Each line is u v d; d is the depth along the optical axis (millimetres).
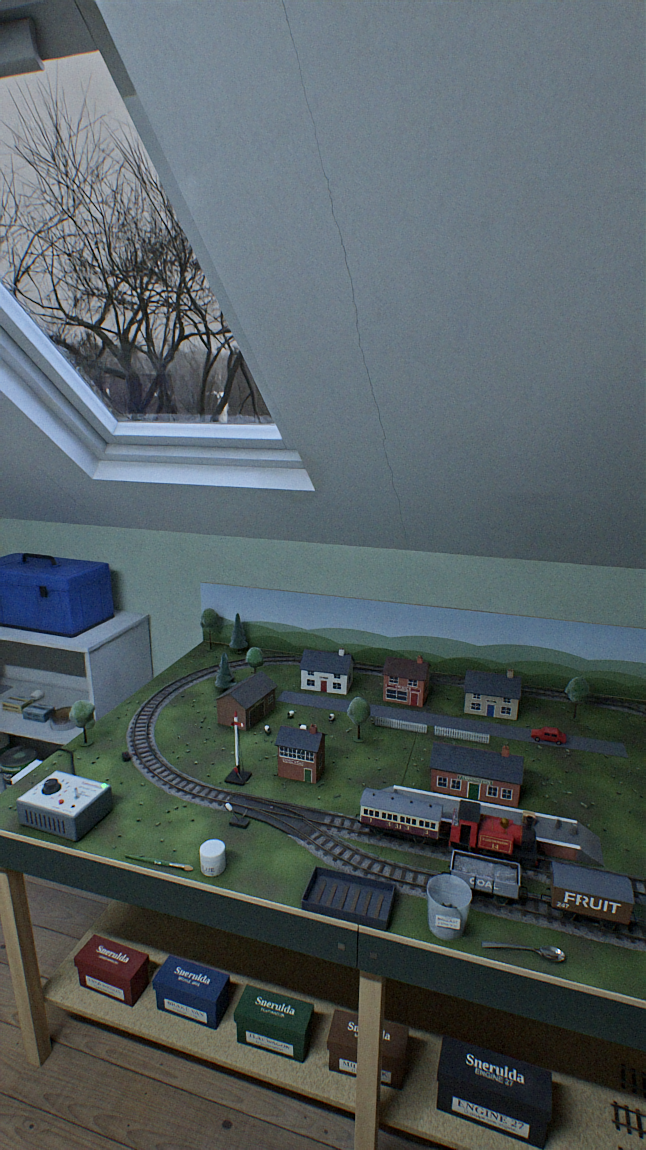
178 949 1701
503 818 1197
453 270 995
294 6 711
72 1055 1593
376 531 1925
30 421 1720
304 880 1167
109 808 1346
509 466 1463
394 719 1704
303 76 776
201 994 1470
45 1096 1499
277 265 1055
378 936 1060
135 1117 1457
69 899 2090
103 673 2152
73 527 2395
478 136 801
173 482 1898
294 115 822
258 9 720
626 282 953
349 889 1142
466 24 694
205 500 1964
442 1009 1539
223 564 2234
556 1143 1263
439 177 860
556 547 1787
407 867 1194
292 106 812
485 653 1997
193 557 2265
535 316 1046
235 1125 1442
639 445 1300
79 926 1983
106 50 891
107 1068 1563
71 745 1616
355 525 1915
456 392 1261
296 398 1385
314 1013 1527
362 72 759
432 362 1196
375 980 1139
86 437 1884
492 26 691
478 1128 1288
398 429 1416
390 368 1235
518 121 775
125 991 1530
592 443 1324
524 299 1019
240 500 1914
